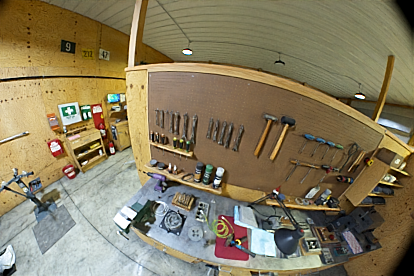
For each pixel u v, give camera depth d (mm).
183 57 4179
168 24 1761
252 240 599
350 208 569
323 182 615
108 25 1440
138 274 616
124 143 2844
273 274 424
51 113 1063
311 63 1817
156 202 864
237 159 799
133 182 1928
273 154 651
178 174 975
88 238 751
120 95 2637
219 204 939
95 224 961
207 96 689
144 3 543
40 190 863
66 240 570
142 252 866
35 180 670
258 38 1794
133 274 599
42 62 656
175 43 2804
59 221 705
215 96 674
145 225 643
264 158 728
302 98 497
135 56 759
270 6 835
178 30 2026
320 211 734
